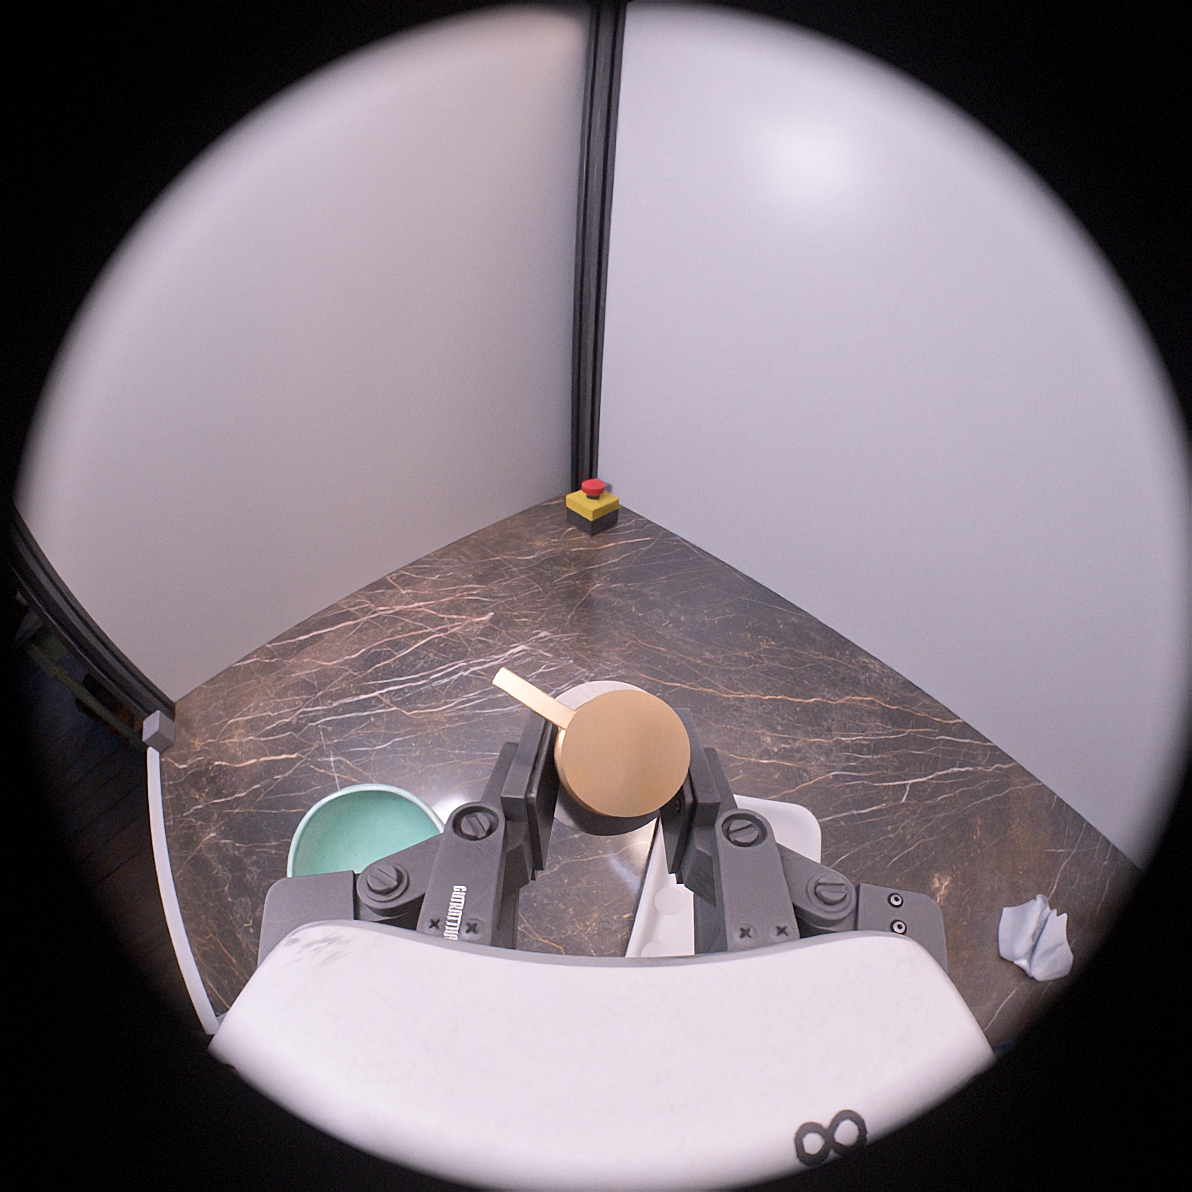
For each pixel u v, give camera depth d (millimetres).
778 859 54
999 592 297
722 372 444
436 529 572
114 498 175
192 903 156
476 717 383
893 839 282
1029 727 299
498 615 495
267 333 240
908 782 328
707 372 459
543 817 79
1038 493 223
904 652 431
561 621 494
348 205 208
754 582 578
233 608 357
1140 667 152
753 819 66
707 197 300
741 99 178
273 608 409
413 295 337
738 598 547
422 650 442
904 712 401
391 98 133
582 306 501
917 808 303
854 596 461
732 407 463
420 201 257
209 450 254
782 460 451
